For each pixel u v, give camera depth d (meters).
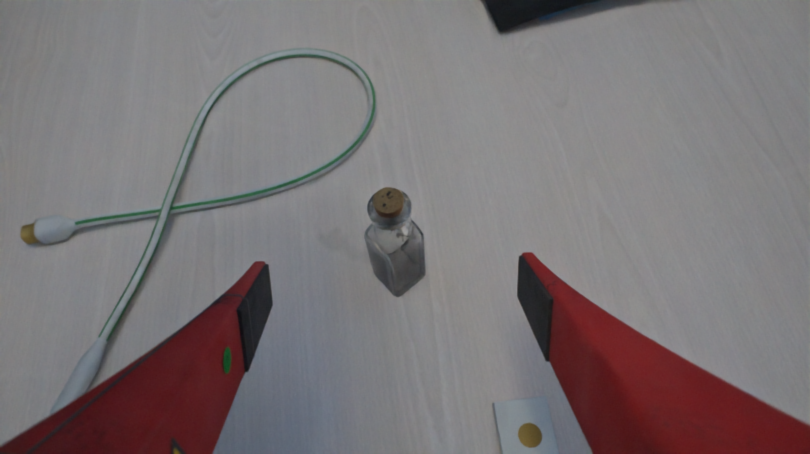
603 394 0.114
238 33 0.359
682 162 0.287
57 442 0.094
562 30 0.340
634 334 0.125
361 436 0.231
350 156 0.304
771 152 0.286
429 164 0.297
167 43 0.359
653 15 0.342
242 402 0.241
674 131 0.297
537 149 0.297
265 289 0.177
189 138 0.311
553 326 0.149
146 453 0.094
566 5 0.333
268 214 0.289
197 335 0.131
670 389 0.104
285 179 0.299
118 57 0.356
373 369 0.244
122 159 0.314
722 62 0.319
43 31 0.374
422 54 0.339
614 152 0.293
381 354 0.248
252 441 0.233
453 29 0.348
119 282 0.275
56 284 0.277
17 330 0.266
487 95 0.319
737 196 0.275
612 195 0.280
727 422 0.094
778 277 0.253
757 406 0.098
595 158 0.292
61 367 0.255
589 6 0.349
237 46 0.353
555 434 0.226
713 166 0.284
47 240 0.283
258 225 0.286
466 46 0.339
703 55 0.322
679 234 0.267
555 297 0.148
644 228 0.270
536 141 0.300
